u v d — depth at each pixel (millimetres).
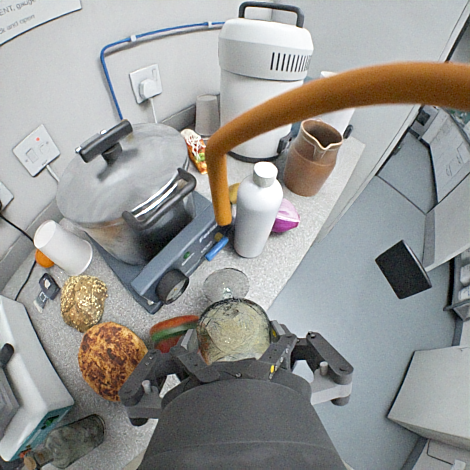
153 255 322
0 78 116
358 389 956
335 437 811
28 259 357
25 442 113
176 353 132
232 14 382
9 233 294
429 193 1884
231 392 57
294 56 264
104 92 325
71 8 124
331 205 461
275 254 394
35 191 318
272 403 52
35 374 190
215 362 121
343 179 511
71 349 282
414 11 174
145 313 330
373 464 652
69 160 359
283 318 1185
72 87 256
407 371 974
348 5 291
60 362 265
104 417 232
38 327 288
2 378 133
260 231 293
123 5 191
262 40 239
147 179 226
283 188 477
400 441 704
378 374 992
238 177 487
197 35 379
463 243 908
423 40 227
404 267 1117
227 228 384
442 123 1995
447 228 1182
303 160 380
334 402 85
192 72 471
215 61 497
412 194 1819
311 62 554
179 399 60
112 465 184
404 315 1179
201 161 465
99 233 236
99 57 254
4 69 112
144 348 287
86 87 282
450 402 446
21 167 258
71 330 299
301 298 1247
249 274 373
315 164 373
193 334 172
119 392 83
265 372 91
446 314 1156
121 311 327
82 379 259
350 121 642
